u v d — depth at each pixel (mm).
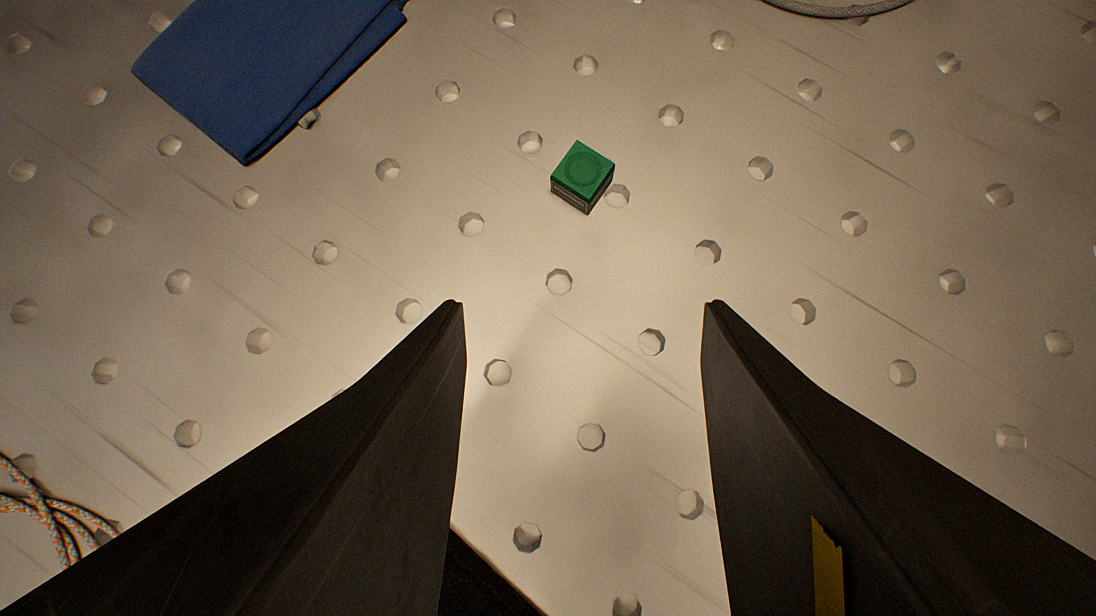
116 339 269
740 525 72
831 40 292
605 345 263
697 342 262
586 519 248
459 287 270
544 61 293
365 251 275
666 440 254
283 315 269
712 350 84
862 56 290
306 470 51
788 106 285
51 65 299
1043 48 288
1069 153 277
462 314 91
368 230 277
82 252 278
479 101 290
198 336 268
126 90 296
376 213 279
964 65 287
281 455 53
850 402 255
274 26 294
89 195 284
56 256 278
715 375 82
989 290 264
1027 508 245
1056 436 250
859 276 267
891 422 253
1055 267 265
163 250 277
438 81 292
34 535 252
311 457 53
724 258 270
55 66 299
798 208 274
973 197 273
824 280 267
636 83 290
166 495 254
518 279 270
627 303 267
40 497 250
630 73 291
